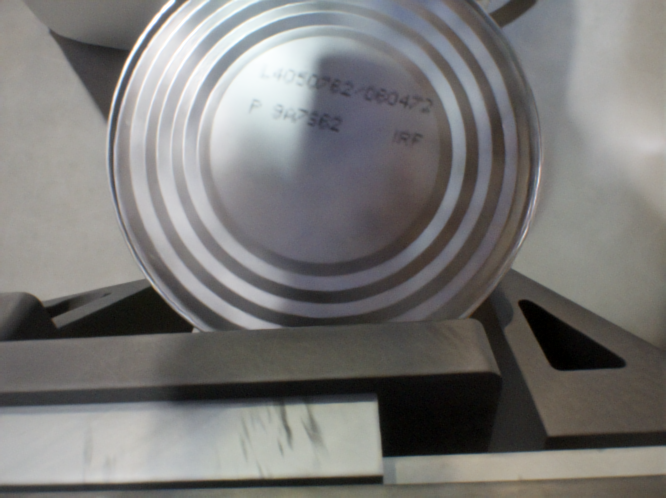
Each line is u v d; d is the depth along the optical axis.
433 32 0.078
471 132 0.077
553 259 0.177
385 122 0.076
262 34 0.077
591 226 0.178
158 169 0.075
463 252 0.075
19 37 0.180
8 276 0.174
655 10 0.183
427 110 0.077
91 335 0.069
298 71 0.077
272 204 0.075
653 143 0.180
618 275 0.177
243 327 0.074
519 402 0.071
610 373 0.068
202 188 0.076
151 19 0.145
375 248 0.075
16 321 0.054
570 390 0.066
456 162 0.077
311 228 0.075
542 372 0.069
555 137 0.180
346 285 0.075
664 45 0.183
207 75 0.076
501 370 0.080
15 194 0.176
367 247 0.075
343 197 0.075
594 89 0.181
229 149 0.076
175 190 0.076
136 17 0.145
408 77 0.077
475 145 0.077
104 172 0.177
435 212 0.076
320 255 0.075
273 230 0.075
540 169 0.076
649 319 0.176
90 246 0.175
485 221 0.076
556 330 0.081
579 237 0.178
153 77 0.077
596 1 0.183
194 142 0.076
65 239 0.175
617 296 0.177
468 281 0.075
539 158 0.076
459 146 0.077
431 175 0.076
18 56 0.179
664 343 0.176
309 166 0.076
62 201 0.176
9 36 0.180
